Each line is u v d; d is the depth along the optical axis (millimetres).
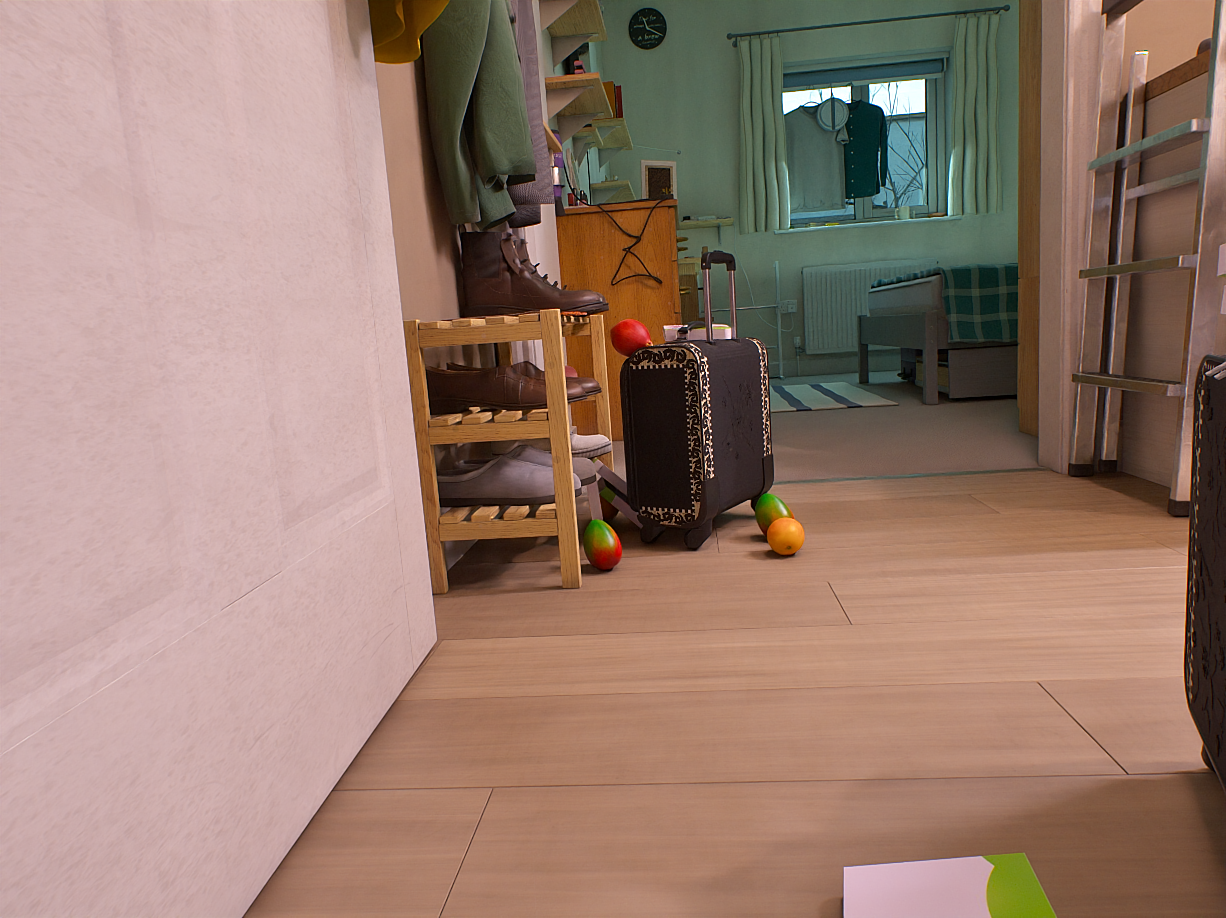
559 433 1318
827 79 5715
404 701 972
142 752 504
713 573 1386
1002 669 944
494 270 1704
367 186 971
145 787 505
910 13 5511
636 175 5820
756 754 797
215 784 581
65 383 460
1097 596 1152
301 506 750
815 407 3729
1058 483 1877
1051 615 1095
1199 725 672
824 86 5714
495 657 1087
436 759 831
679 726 864
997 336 3490
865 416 3343
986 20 5299
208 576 591
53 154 462
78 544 463
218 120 641
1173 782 703
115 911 472
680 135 5753
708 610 1207
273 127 738
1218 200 1435
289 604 709
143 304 544
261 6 729
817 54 5598
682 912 590
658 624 1165
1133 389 1631
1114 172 1819
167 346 561
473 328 1303
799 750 799
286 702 693
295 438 743
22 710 420
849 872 584
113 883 472
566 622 1200
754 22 5599
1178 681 885
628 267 3031
